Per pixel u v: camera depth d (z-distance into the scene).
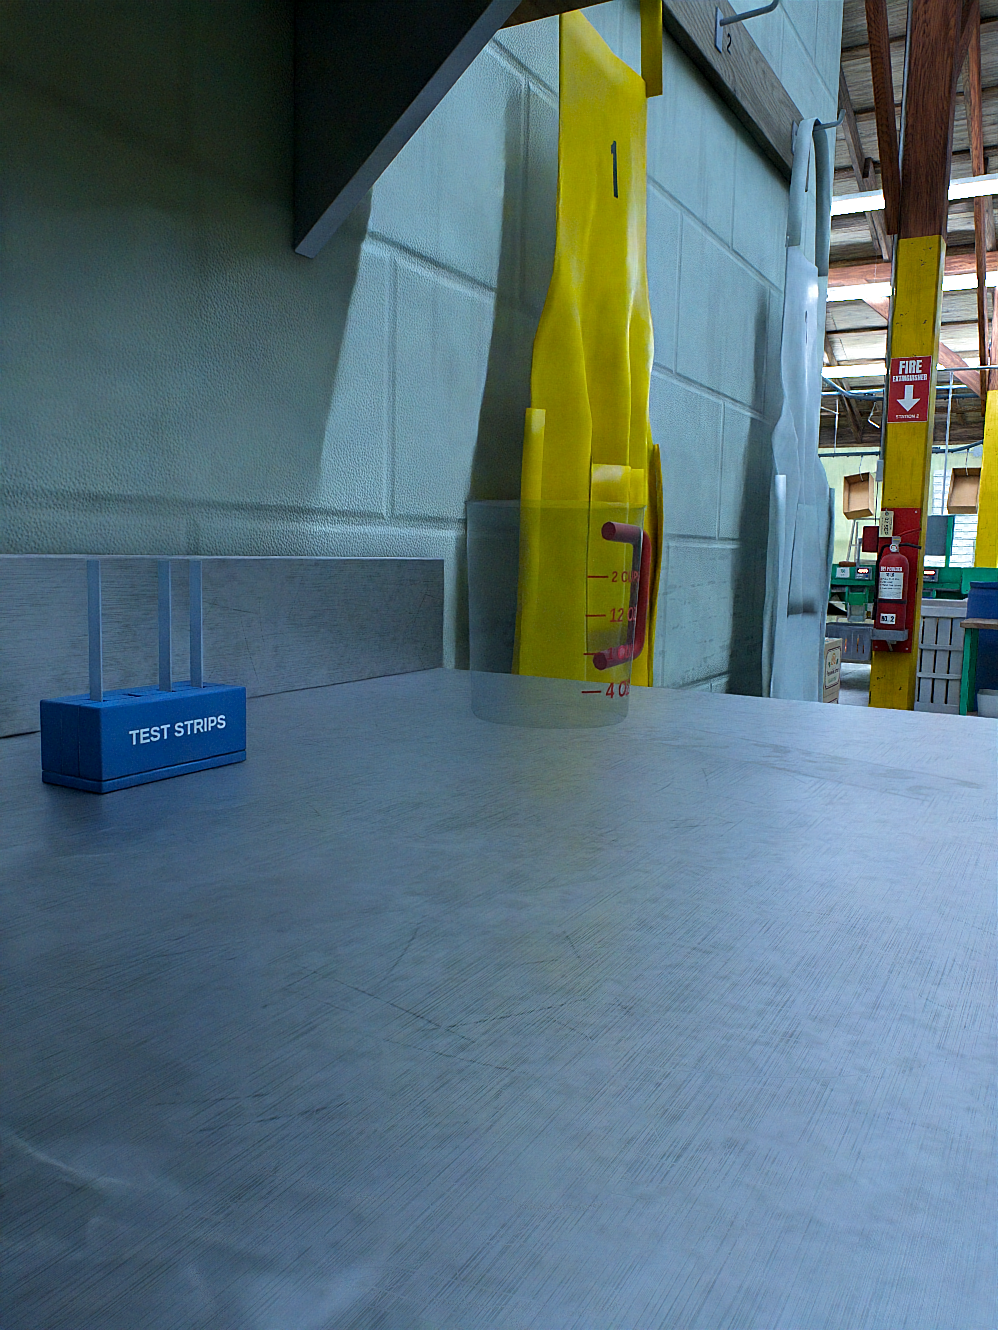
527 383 0.975
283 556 0.681
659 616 1.323
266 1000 0.224
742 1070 0.199
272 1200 0.156
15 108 0.506
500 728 0.571
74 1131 0.173
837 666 4.017
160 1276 0.139
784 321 1.559
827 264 1.698
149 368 0.589
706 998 0.230
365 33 0.641
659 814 0.391
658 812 0.394
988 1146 0.175
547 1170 0.165
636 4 1.124
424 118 0.646
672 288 1.277
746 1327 0.133
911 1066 0.202
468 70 0.849
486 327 0.904
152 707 0.419
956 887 0.313
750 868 0.327
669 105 1.225
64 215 0.534
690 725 0.596
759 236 1.571
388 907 0.283
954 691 5.745
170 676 0.446
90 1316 0.132
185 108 0.598
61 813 0.372
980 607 5.145
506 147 0.910
